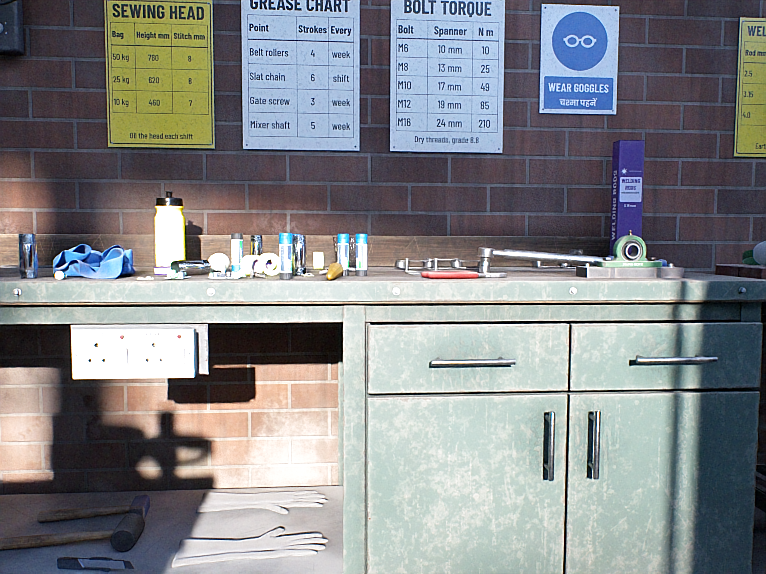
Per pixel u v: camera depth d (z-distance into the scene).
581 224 2.159
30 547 1.683
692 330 1.464
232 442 2.117
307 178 2.074
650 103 2.148
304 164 2.070
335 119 2.064
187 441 2.104
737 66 2.161
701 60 2.151
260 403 2.115
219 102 2.035
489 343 1.428
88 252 1.479
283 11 2.027
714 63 2.155
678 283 1.445
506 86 2.104
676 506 1.492
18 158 1.998
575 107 2.125
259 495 1.996
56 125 2.000
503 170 2.124
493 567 1.467
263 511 1.910
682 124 2.162
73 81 1.995
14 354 2.040
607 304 1.465
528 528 1.467
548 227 2.150
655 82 2.144
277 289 1.374
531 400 1.445
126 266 1.491
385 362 1.412
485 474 1.449
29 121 1.993
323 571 1.569
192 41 2.011
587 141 2.140
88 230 2.031
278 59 2.036
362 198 2.093
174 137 2.028
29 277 1.416
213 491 2.057
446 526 1.451
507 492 1.457
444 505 1.447
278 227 2.078
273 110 2.047
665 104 2.152
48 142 2.002
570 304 1.458
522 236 2.145
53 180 2.011
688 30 2.140
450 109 2.092
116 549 1.653
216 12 2.014
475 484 1.449
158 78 2.011
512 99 2.109
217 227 2.062
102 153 2.017
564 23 2.101
